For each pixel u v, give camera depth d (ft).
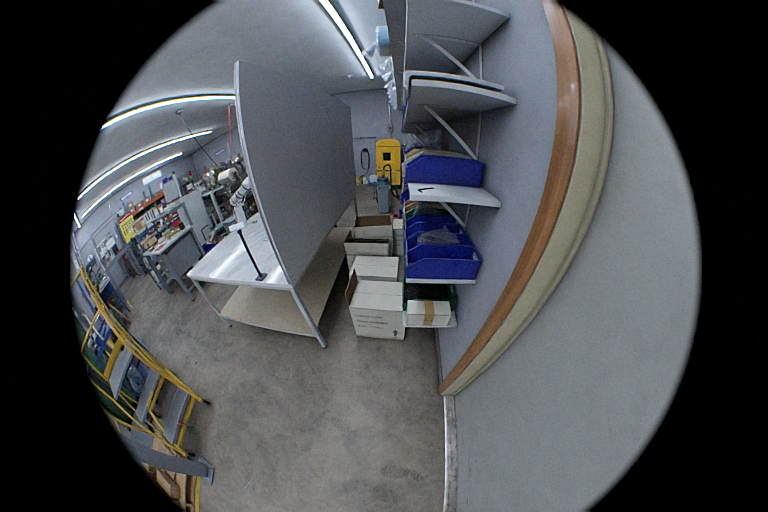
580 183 0.658
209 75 2.472
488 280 1.972
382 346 4.593
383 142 13.587
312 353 4.391
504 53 0.729
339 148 4.721
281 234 2.561
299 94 2.186
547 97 0.594
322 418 3.084
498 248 1.744
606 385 0.426
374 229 6.249
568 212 0.798
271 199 2.217
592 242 0.754
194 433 1.749
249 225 5.278
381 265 5.172
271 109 1.693
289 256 2.826
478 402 2.244
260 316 4.404
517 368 1.538
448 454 2.378
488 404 1.937
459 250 2.424
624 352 0.373
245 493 1.079
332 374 3.961
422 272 2.313
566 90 0.382
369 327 4.481
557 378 0.925
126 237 4.560
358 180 17.484
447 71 2.129
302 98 2.318
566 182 0.704
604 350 0.546
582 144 0.506
